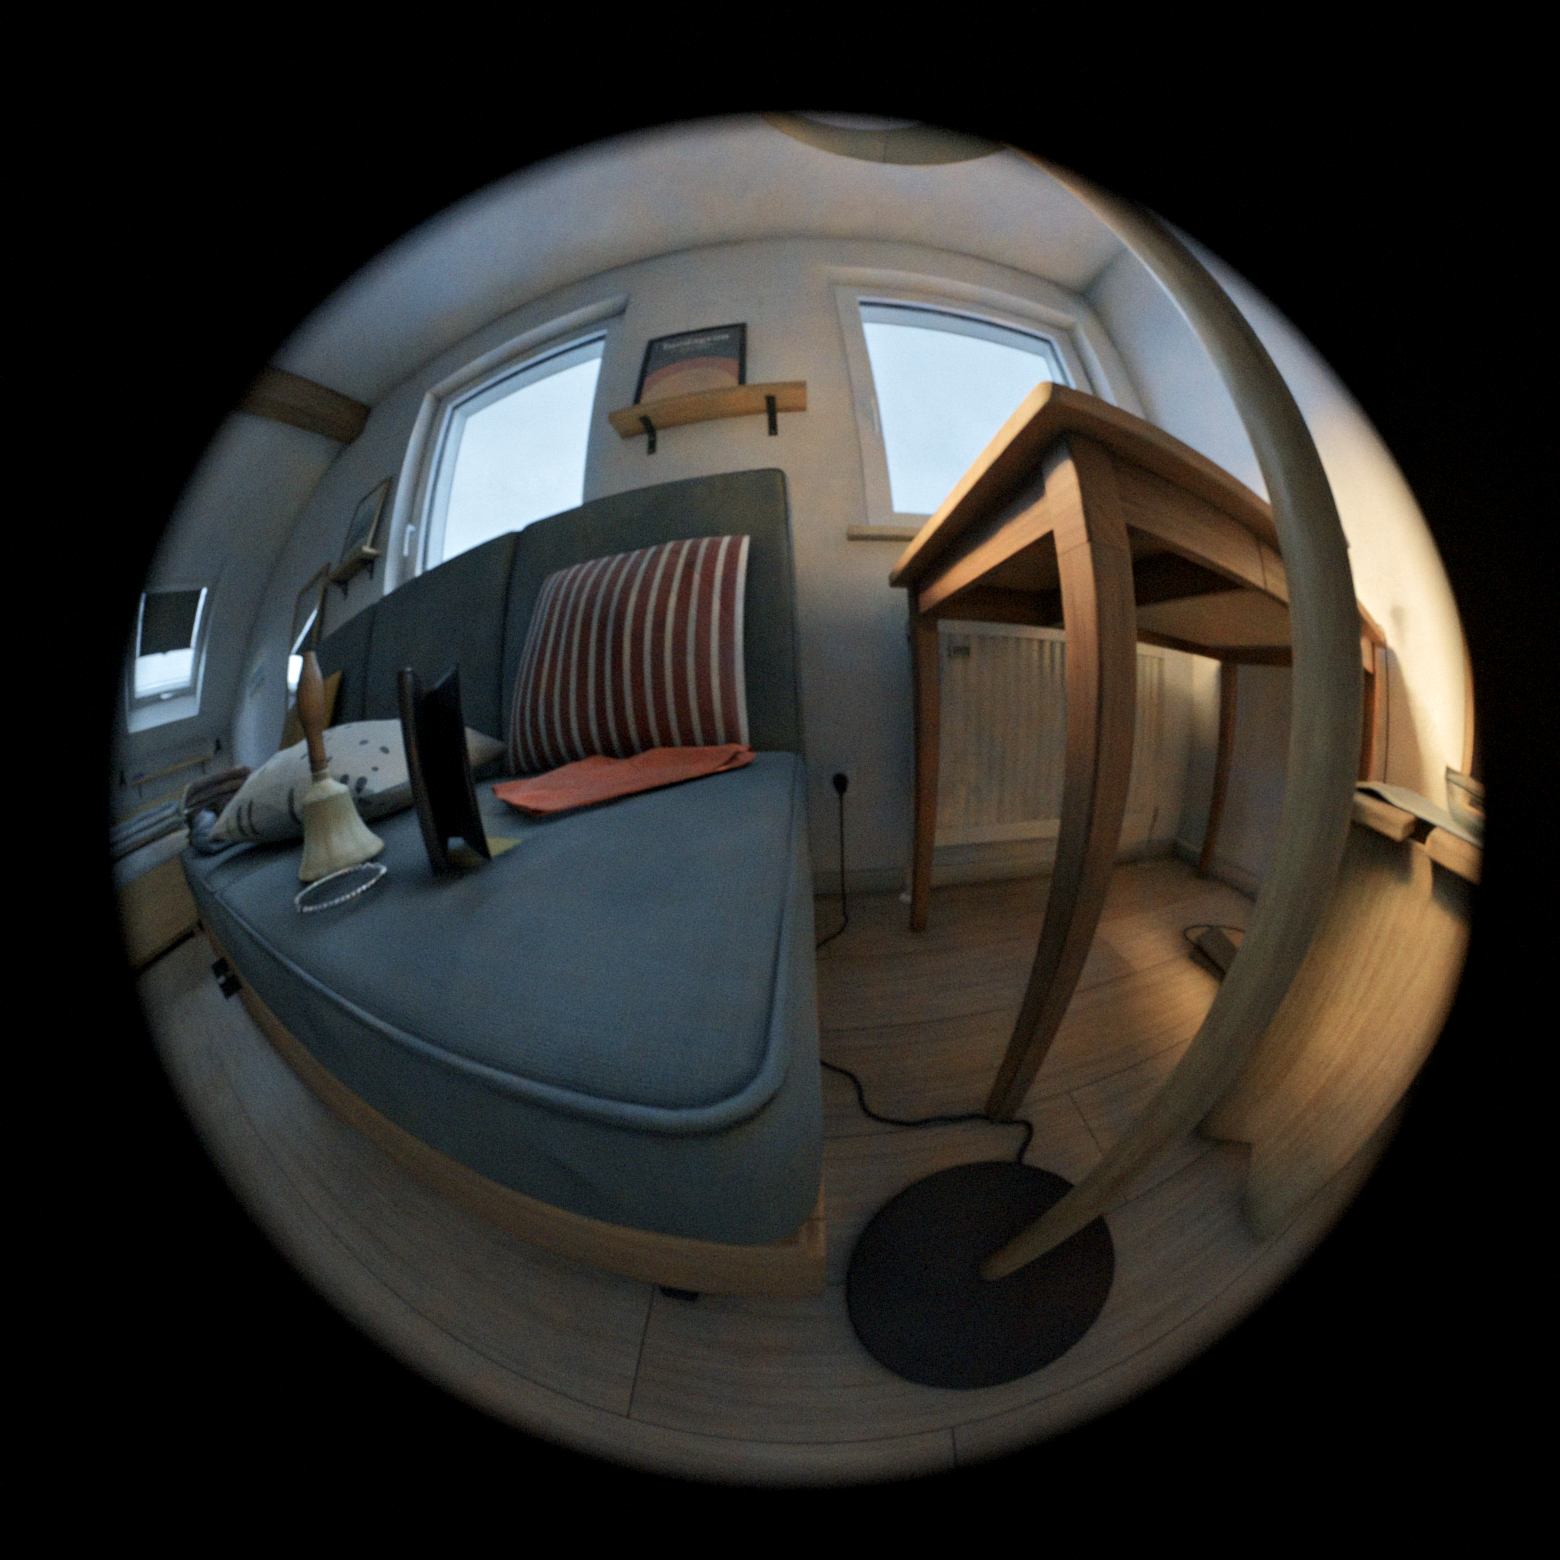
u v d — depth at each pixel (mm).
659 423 683
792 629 643
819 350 635
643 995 99
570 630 486
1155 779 836
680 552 533
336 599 775
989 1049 478
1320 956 127
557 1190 73
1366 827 90
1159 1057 354
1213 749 791
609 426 702
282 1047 144
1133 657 212
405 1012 76
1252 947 66
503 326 487
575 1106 65
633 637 478
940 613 656
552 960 109
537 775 509
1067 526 209
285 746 518
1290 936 52
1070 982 288
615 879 168
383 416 528
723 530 618
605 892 155
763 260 480
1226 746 680
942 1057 482
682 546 541
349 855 159
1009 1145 318
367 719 672
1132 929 672
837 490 768
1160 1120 83
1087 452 170
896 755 934
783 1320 150
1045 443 192
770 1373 88
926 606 596
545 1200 79
